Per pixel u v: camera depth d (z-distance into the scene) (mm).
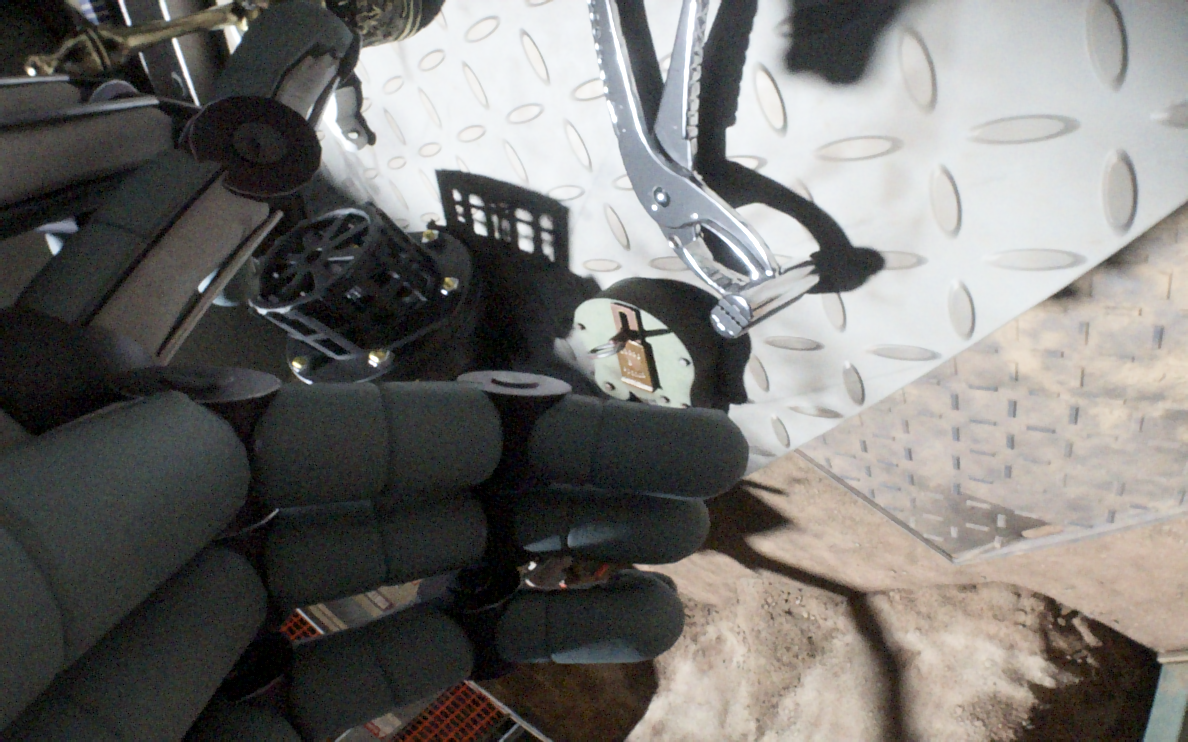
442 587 70
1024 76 110
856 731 1663
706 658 2984
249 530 51
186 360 532
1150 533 1050
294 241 275
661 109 169
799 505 1867
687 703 2867
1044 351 976
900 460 1415
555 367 349
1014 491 1233
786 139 159
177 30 161
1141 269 779
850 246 169
